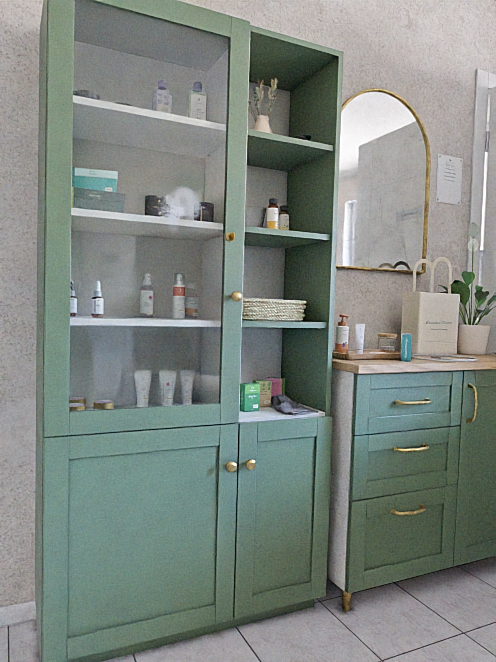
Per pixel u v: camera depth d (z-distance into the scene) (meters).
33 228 1.594
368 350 1.992
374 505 1.691
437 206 2.290
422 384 1.748
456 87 2.297
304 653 1.521
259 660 1.487
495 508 1.953
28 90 1.564
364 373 1.619
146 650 1.514
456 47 2.283
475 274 2.399
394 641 1.588
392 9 2.123
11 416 1.599
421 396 1.758
